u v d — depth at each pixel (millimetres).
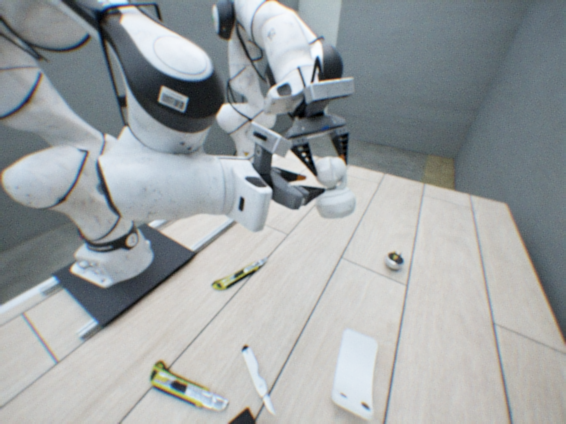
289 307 632
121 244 615
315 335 571
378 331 585
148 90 209
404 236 899
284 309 626
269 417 440
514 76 2274
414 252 827
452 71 3334
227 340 554
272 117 955
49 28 269
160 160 260
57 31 277
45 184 424
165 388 460
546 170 1156
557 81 1386
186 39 239
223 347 541
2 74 386
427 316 623
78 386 470
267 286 686
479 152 2487
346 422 438
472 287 708
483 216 1033
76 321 581
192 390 462
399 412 452
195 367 505
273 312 618
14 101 403
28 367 495
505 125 1998
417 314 627
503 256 825
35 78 421
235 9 648
